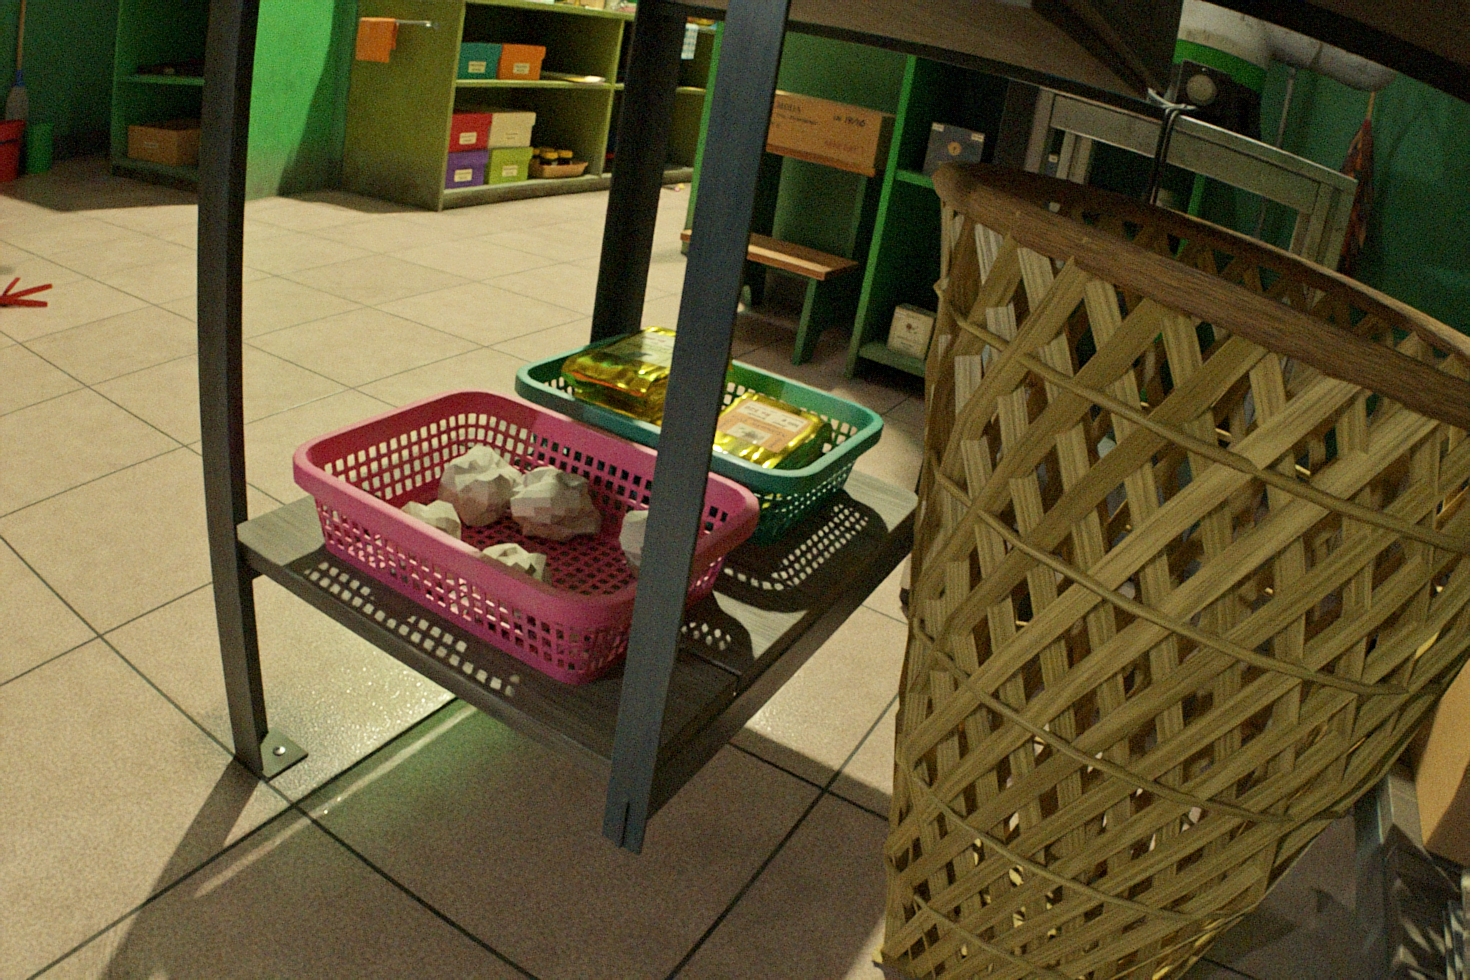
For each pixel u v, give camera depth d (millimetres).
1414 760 652
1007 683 527
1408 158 1523
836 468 826
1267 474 370
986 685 535
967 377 507
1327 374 339
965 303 507
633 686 532
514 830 807
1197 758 759
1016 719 522
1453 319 1578
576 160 3599
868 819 882
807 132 1998
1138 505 424
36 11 3086
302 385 1573
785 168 2307
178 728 828
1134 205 692
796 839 847
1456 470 332
